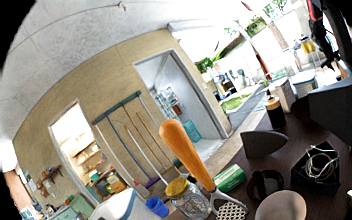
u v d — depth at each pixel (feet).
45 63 1.928
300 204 0.276
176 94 9.110
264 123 1.501
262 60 9.635
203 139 9.482
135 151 4.952
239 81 18.616
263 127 1.436
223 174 1.029
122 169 4.598
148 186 4.797
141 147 5.081
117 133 4.595
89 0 1.479
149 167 5.105
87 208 3.110
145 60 5.680
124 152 4.747
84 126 9.156
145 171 5.006
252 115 7.604
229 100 17.140
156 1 3.540
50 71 2.508
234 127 7.890
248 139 1.072
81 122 8.155
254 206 0.585
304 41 2.655
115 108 4.729
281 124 1.107
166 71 8.229
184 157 0.523
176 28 5.960
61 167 3.178
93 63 4.381
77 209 2.453
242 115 8.859
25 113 1.911
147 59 5.711
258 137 0.965
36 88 2.141
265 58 12.246
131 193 0.622
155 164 5.233
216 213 0.711
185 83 7.213
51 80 2.924
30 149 2.085
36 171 2.094
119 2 2.509
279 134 0.776
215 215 0.718
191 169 0.543
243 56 15.114
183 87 7.683
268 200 0.465
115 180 8.290
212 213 0.754
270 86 1.764
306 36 2.594
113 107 4.694
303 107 0.967
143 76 9.711
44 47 1.366
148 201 4.002
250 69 15.531
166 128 0.499
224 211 0.710
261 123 1.563
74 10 1.363
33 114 2.450
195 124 9.424
